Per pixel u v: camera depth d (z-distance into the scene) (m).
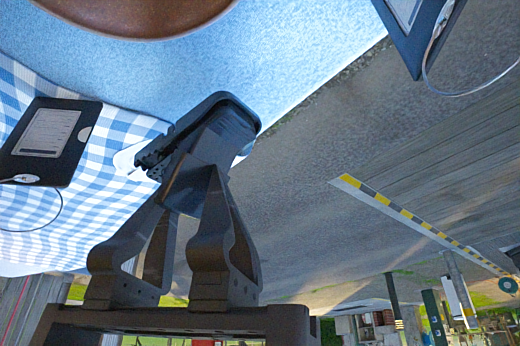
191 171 0.174
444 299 6.886
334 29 0.176
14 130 0.188
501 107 1.420
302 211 2.379
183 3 0.149
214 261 0.123
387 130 1.564
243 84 0.211
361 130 1.562
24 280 3.632
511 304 8.828
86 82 0.204
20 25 0.165
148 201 0.177
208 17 0.145
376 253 3.406
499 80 1.273
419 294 6.046
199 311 0.118
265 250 3.179
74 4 0.142
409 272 4.296
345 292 5.409
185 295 5.333
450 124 1.528
